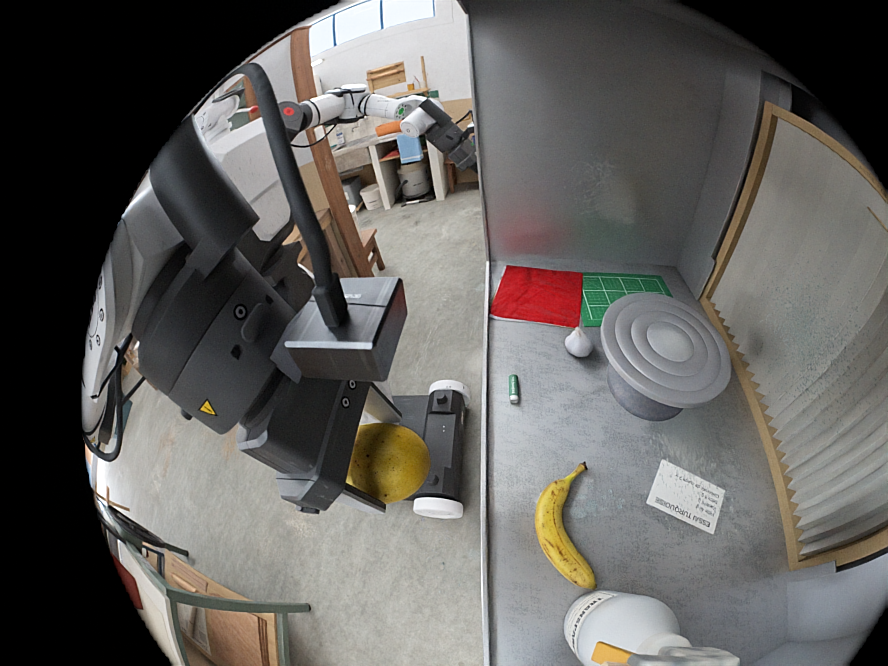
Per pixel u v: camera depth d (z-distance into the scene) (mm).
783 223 319
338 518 1244
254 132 244
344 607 1025
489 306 602
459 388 1382
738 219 421
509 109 392
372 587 1086
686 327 434
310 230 71
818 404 310
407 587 1095
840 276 231
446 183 2938
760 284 420
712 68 229
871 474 183
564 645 310
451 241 2370
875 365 183
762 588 309
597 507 408
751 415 469
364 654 914
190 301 74
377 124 2333
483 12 198
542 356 546
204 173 51
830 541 243
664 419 468
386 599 1061
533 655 304
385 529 1226
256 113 575
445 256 2247
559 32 240
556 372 528
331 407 175
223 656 556
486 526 384
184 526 1105
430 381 1626
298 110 351
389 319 113
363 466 223
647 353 406
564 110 391
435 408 1292
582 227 623
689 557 357
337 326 104
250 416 132
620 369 395
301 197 65
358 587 1081
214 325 88
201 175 50
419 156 2302
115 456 70
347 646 925
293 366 122
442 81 2003
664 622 183
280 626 776
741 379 502
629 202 557
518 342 565
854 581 151
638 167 482
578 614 275
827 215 215
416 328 1837
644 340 419
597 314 595
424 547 1189
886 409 169
